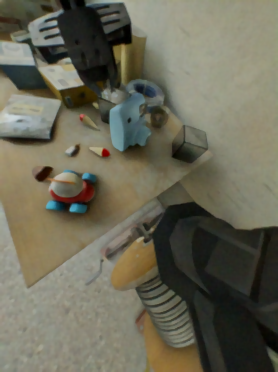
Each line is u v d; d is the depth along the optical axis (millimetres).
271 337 659
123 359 624
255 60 236
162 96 404
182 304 414
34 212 204
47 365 561
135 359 633
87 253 789
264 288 93
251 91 262
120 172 279
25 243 183
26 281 165
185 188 653
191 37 304
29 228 192
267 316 84
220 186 453
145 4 359
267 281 94
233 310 164
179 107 435
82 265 755
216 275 135
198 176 525
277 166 286
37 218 201
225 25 247
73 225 209
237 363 141
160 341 461
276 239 114
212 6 249
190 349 386
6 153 237
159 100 389
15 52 299
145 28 396
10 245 718
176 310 411
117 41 162
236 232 163
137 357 638
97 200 238
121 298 729
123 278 446
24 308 622
